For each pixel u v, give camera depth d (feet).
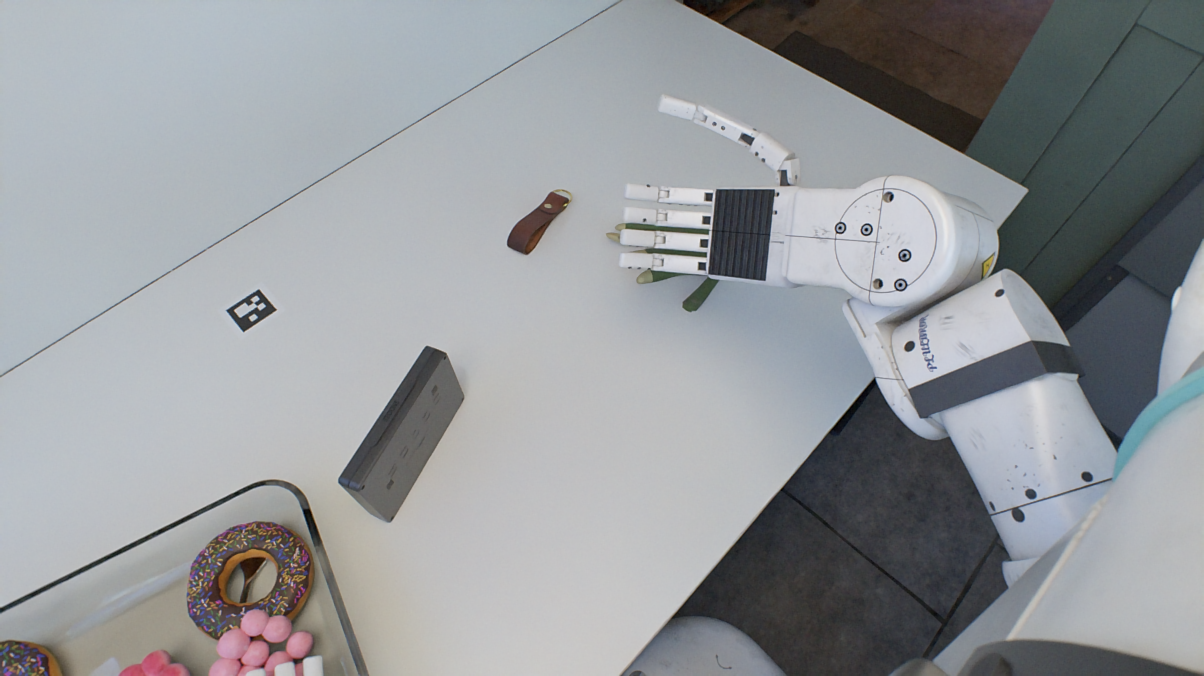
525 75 3.360
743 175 2.970
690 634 3.239
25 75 1.932
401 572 2.032
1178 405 0.391
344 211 2.851
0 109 1.935
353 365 2.434
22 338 2.385
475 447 2.258
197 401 2.351
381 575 2.027
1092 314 3.969
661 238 1.916
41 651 1.807
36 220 2.189
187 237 2.642
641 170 2.986
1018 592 0.397
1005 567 1.237
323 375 2.410
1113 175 3.399
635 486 2.183
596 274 2.664
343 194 2.907
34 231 2.204
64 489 2.171
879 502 4.851
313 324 2.532
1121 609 0.282
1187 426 0.358
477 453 2.246
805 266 1.469
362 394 2.368
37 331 2.412
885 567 4.597
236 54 2.356
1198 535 0.285
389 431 1.929
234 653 1.724
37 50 1.918
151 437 2.275
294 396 2.363
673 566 2.043
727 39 3.529
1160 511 0.315
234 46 2.334
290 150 2.754
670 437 2.279
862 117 3.187
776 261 1.686
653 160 3.022
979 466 1.264
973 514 4.799
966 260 1.340
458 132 3.126
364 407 2.340
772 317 2.550
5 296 2.256
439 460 2.232
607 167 2.997
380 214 2.841
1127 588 0.290
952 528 4.744
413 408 1.993
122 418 2.314
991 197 2.899
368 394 2.368
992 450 1.237
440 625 1.949
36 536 2.085
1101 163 3.412
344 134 2.906
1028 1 8.446
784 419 2.315
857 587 4.525
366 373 2.415
